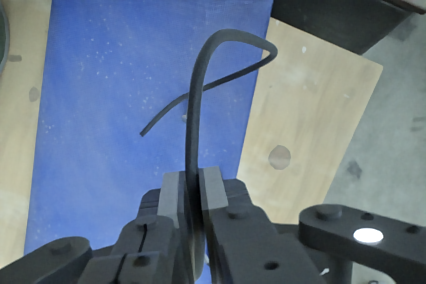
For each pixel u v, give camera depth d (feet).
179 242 0.289
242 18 0.907
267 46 0.604
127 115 0.955
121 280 0.187
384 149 3.738
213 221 0.270
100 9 0.907
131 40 0.920
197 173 0.381
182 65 0.930
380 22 1.120
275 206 1.004
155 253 0.207
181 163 0.977
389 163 3.763
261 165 0.984
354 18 1.152
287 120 0.961
